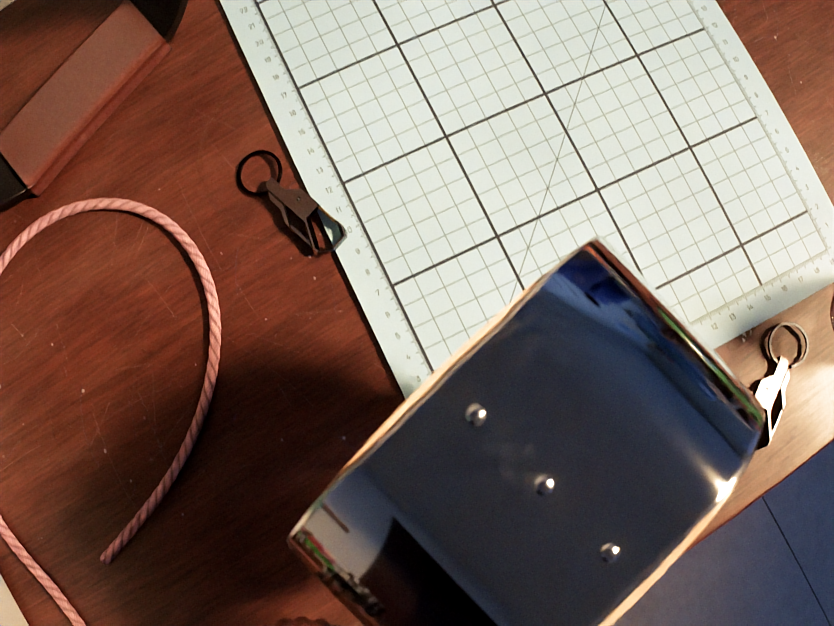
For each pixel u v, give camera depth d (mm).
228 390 373
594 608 206
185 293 379
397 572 214
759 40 397
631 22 394
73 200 386
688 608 1241
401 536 212
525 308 216
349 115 387
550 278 219
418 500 211
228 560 362
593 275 224
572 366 213
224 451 369
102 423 371
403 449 213
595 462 210
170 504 366
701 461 211
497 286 376
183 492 367
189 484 367
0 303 379
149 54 383
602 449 211
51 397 373
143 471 368
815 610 1237
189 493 367
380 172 383
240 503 366
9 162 376
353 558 219
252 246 382
